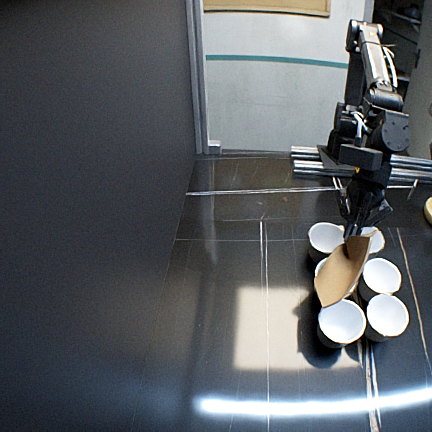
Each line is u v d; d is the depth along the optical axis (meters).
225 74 1.392
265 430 0.401
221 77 1.405
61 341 0.243
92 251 0.314
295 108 1.471
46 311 0.224
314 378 0.463
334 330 0.521
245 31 1.229
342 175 0.884
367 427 0.377
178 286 0.627
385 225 0.727
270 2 1.107
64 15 0.210
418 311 0.532
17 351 0.179
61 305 0.248
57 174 0.241
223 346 0.524
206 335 0.542
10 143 0.176
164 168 0.605
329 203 0.799
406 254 0.650
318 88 1.375
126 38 0.352
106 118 0.329
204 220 0.770
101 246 0.337
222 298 0.602
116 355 0.372
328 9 1.079
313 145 1.606
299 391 0.448
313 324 0.544
